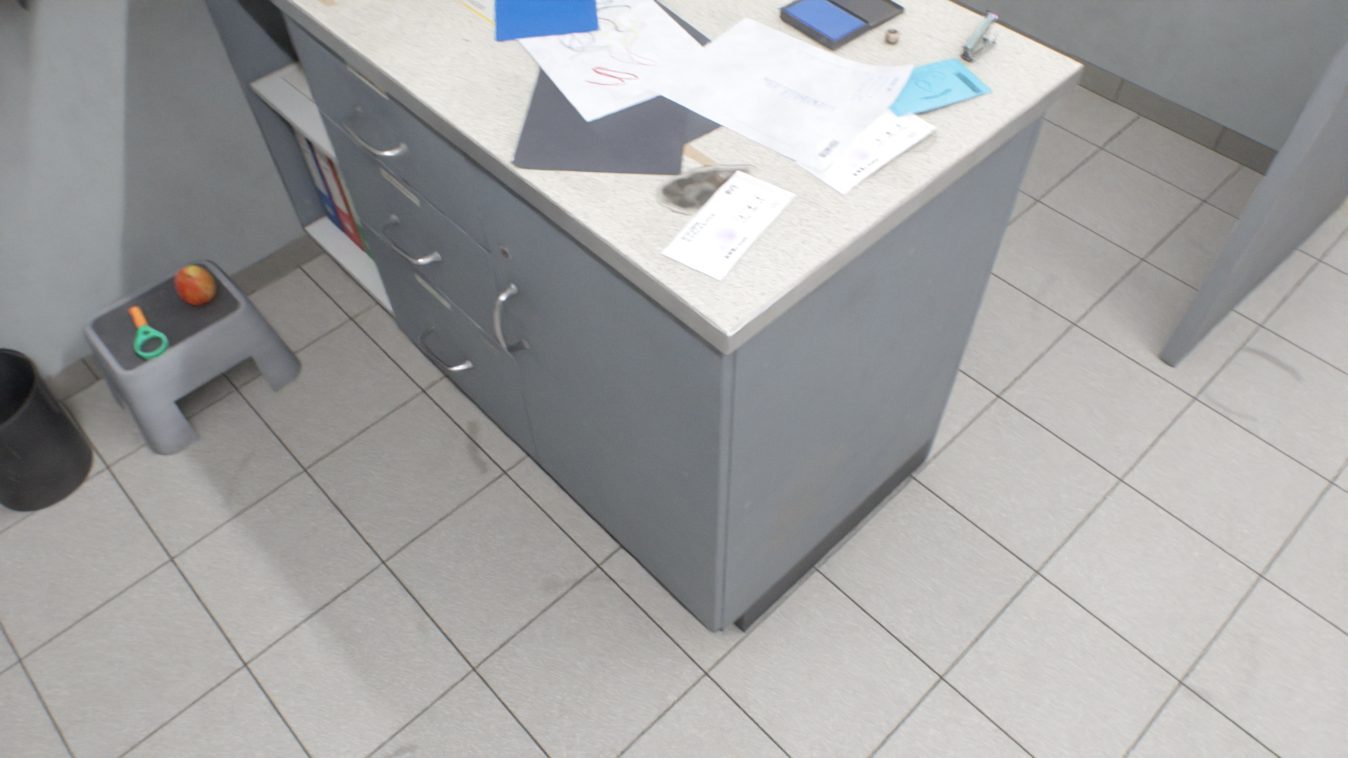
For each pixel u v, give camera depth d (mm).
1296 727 1698
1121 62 2696
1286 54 2369
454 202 1448
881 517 1969
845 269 1186
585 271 1239
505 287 1491
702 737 1707
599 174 1189
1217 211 2498
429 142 1386
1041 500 1986
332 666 1799
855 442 1622
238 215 2232
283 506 2011
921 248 1323
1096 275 2368
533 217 1264
